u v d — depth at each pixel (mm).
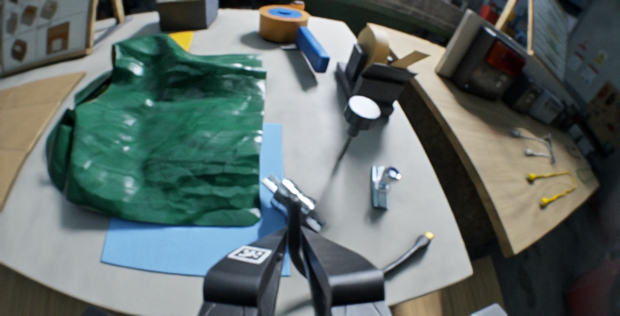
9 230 84
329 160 236
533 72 409
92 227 133
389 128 293
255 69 277
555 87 451
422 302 257
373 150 259
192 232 159
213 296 57
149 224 152
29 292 113
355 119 175
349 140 211
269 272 77
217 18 454
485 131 328
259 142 221
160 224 155
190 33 372
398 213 209
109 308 100
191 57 282
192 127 217
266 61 345
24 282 116
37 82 209
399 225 200
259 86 278
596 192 1756
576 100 2216
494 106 430
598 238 1321
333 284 61
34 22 198
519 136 371
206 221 165
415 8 641
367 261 74
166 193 170
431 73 429
